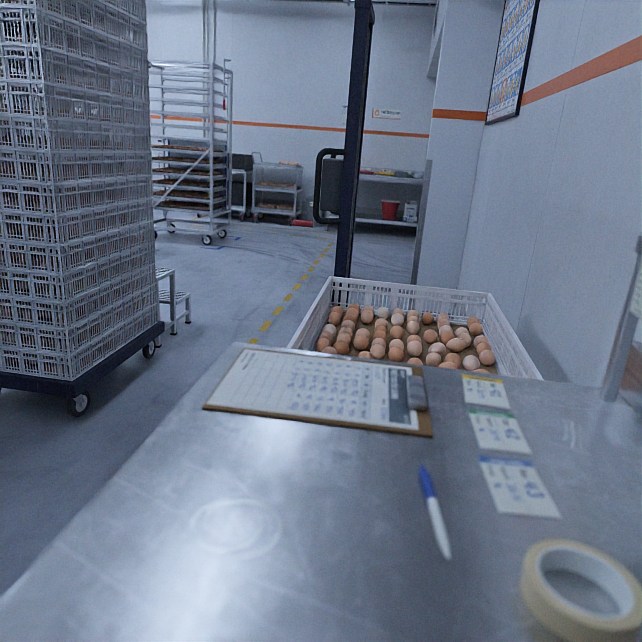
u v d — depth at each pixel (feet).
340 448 2.108
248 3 25.473
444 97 11.059
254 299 13.838
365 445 2.143
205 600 1.370
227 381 2.590
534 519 1.775
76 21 6.357
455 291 5.804
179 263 17.117
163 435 2.106
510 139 8.091
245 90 26.772
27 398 7.994
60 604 1.328
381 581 1.473
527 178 6.707
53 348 7.018
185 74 18.486
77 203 6.805
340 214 6.877
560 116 5.570
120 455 6.762
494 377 2.903
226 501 1.750
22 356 7.138
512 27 8.800
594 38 4.786
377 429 2.259
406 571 1.514
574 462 2.133
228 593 1.397
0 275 6.800
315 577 1.470
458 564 1.555
